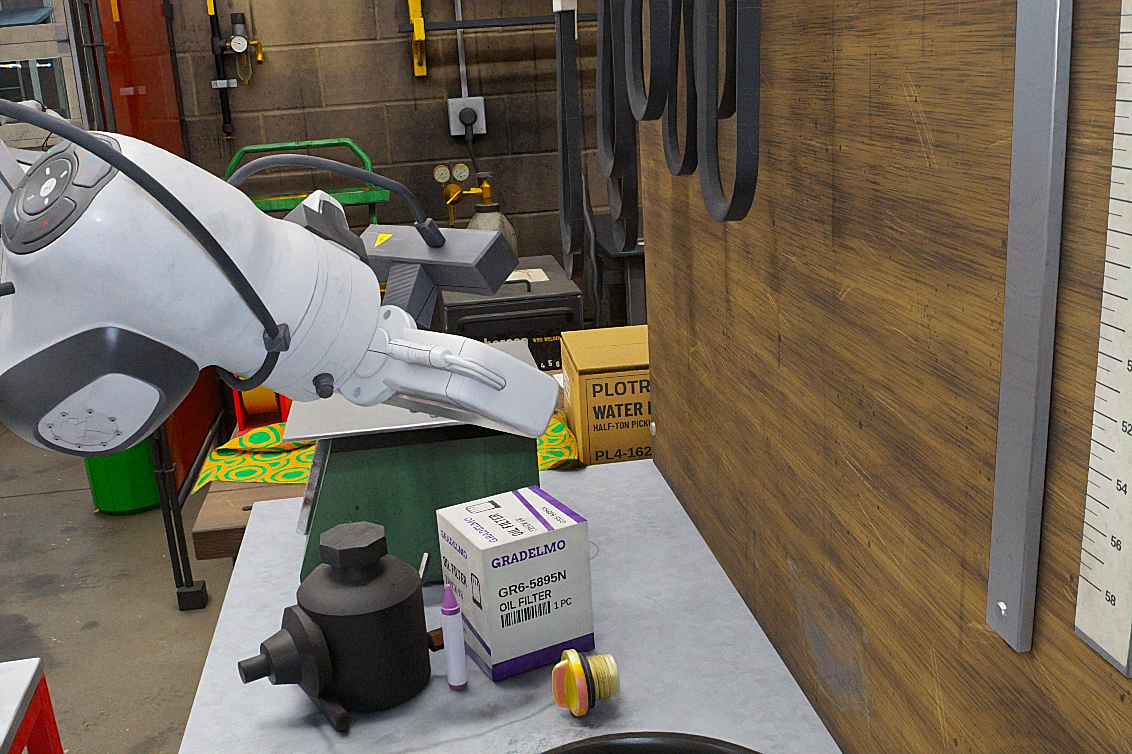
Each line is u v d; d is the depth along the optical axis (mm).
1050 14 453
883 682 729
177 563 3026
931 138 589
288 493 1502
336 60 3629
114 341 534
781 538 921
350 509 1084
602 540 1207
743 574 1049
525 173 3826
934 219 595
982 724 595
